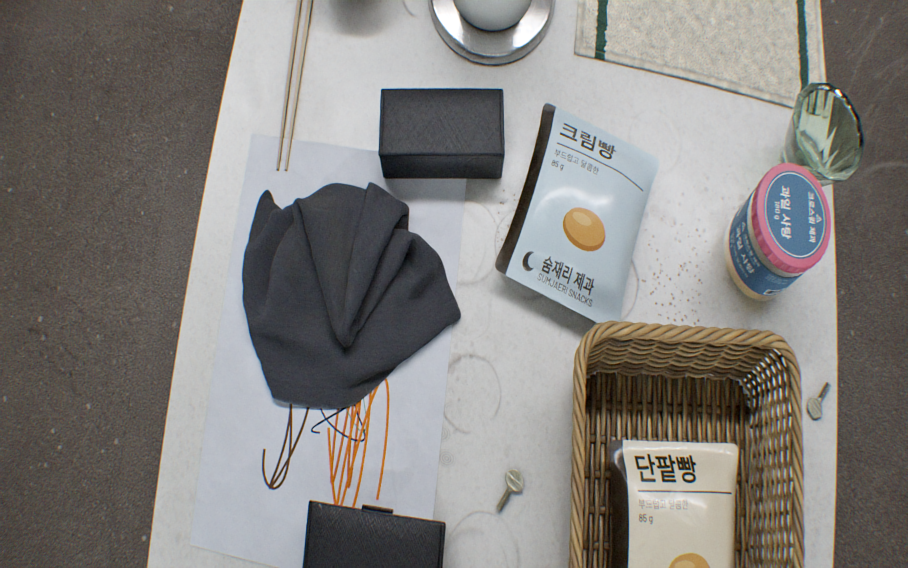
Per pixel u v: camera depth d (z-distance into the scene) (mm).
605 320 677
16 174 1549
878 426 1400
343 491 666
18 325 1465
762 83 756
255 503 663
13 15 1654
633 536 608
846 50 1606
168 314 1470
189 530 658
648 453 639
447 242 720
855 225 1504
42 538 1359
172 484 668
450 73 763
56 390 1432
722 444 641
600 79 761
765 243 622
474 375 691
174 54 1611
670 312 703
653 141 744
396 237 698
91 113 1581
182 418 682
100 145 1561
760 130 748
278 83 763
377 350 683
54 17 1647
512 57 760
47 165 1553
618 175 688
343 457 673
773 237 619
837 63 1598
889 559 1335
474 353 696
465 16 757
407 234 691
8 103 1594
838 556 1341
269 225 698
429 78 762
